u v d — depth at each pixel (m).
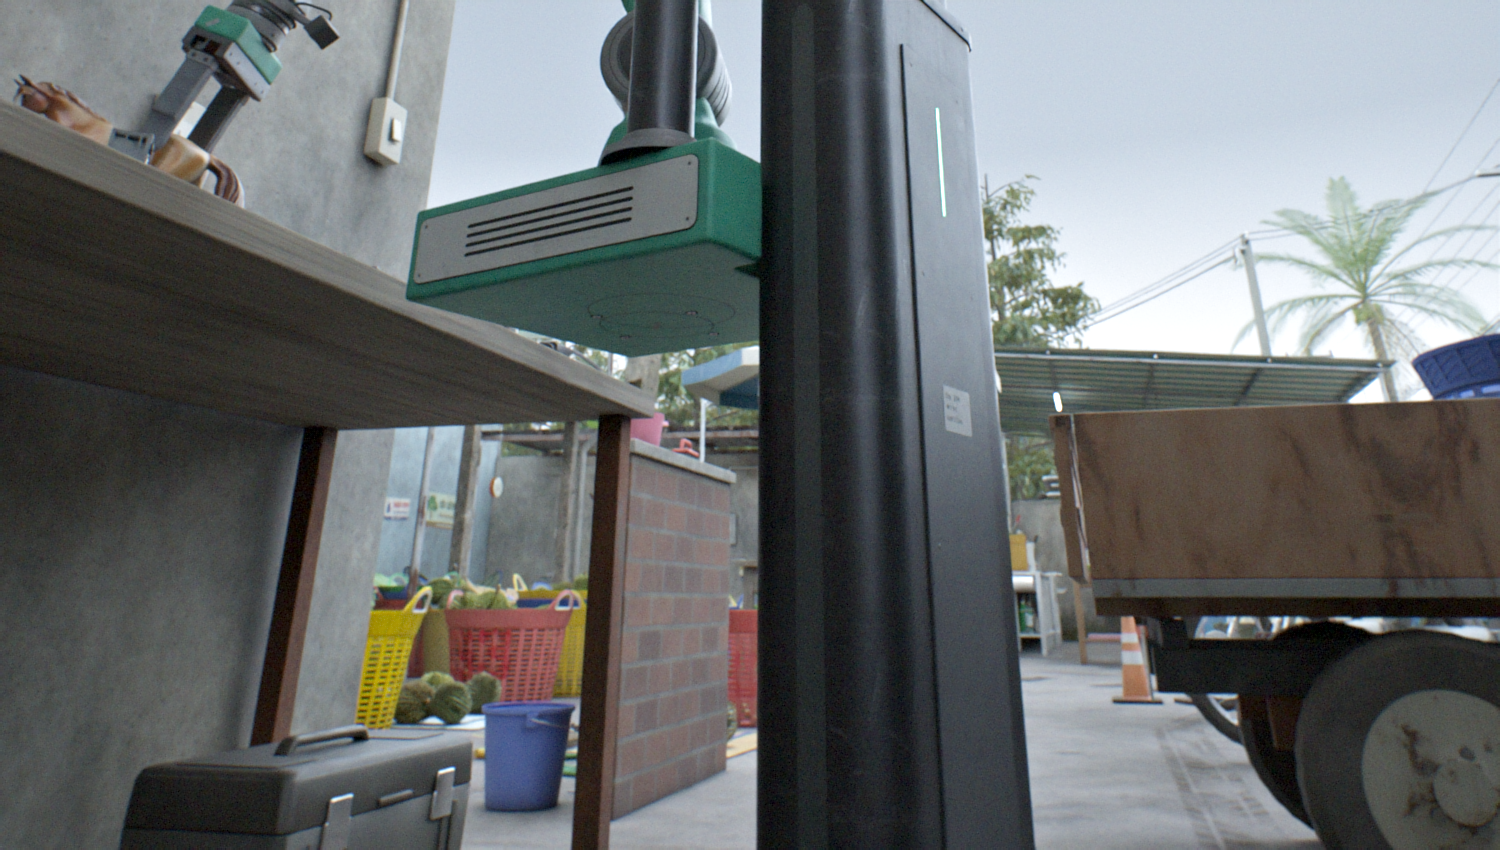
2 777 1.297
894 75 0.868
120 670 1.468
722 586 3.924
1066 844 2.621
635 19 0.897
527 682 5.844
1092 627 15.354
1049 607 13.792
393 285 1.100
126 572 1.494
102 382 1.448
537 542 17.792
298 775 1.181
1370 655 1.925
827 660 0.685
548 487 18.117
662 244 0.786
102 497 1.470
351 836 1.245
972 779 0.708
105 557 1.465
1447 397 2.502
